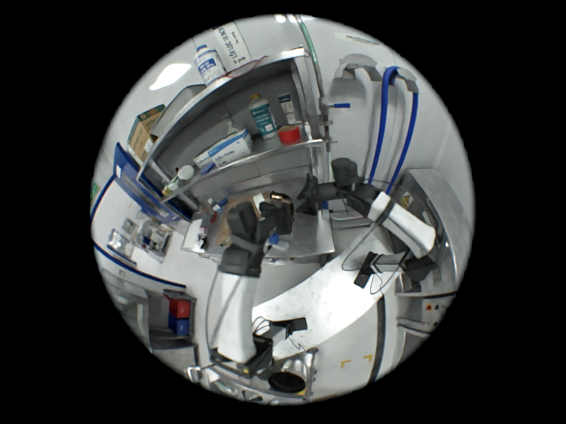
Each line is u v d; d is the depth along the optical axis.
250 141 0.461
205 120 0.487
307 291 0.499
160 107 0.266
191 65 0.177
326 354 0.584
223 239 0.742
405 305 0.565
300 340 0.346
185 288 1.445
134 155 0.343
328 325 0.362
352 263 0.508
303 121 0.517
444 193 0.329
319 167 0.469
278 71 0.259
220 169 0.475
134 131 0.197
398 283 0.767
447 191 0.314
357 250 0.537
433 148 0.378
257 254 0.209
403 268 0.183
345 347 0.576
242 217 0.229
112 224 1.537
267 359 0.123
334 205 1.151
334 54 0.196
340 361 0.466
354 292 0.420
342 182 0.277
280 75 0.329
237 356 0.090
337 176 0.282
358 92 0.340
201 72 0.162
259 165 0.798
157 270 1.942
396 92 0.240
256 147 0.481
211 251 0.713
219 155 0.440
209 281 1.477
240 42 0.110
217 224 0.850
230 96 0.401
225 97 0.385
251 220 0.249
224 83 0.196
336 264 0.536
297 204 0.725
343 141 0.608
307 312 0.433
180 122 0.299
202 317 1.100
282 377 0.354
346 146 0.633
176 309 1.016
